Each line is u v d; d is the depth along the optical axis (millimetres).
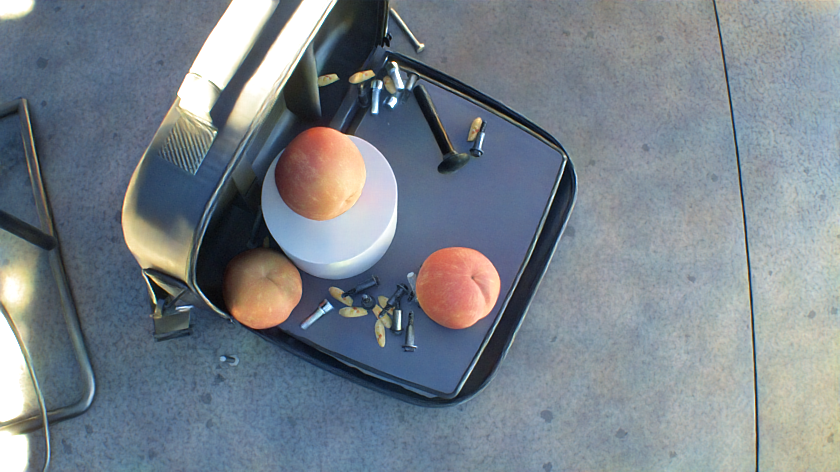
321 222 691
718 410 820
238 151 515
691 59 910
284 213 692
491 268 718
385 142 817
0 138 804
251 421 770
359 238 689
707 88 904
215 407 769
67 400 752
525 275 799
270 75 530
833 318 858
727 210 872
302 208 632
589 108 881
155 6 856
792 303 856
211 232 765
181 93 477
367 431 779
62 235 789
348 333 759
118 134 819
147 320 780
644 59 903
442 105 828
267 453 764
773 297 855
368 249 690
